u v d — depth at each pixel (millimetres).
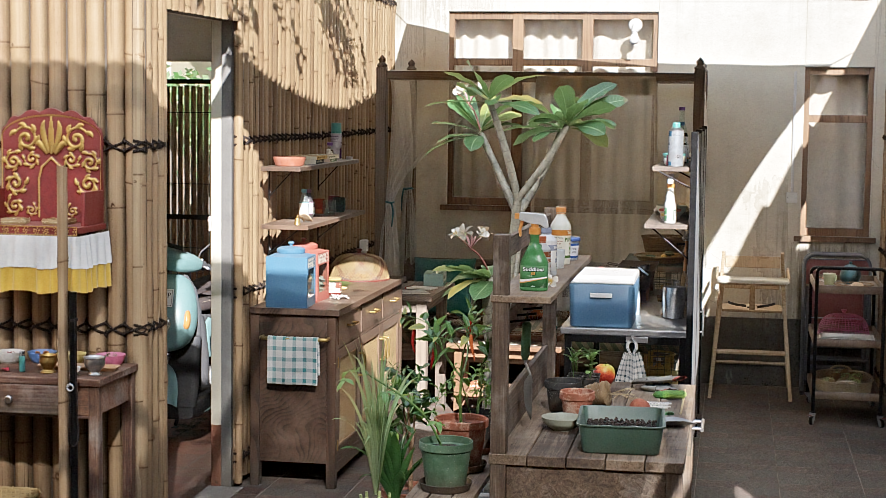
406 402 5160
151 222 6477
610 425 4601
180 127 11398
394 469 5025
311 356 7659
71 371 5895
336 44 9430
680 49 10713
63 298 5875
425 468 4782
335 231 9530
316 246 8011
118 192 6386
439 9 10973
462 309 10721
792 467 8354
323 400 7732
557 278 4795
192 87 11356
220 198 7657
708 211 10770
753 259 10548
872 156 10555
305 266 7699
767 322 10751
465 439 4854
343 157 9659
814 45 10559
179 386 8527
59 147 6377
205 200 11410
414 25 11012
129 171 6367
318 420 7745
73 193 6391
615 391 5636
